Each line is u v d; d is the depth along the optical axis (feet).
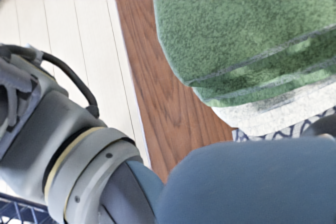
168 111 1.862
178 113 1.842
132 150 1.206
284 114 1.536
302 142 0.176
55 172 1.160
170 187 0.174
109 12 5.958
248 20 1.361
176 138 1.818
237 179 0.165
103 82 5.712
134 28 2.036
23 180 1.182
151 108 1.898
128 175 1.141
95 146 1.155
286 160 0.168
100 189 1.145
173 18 1.474
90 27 6.021
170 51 1.463
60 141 1.180
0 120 1.121
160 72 1.924
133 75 1.975
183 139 1.804
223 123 1.754
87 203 1.141
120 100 5.543
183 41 1.443
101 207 1.143
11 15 6.678
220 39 1.387
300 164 0.167
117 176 1.142
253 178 0.165
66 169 1.141
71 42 6.088
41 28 6.371
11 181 1.201
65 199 1.140
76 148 1.153
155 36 1.980
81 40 6.026
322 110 1.595
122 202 1.116
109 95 5.627
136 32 2.026
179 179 0.173
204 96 1.460
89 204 1.139
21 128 1.261
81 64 5.926
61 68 1.329
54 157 1.179
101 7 6.031
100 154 1.156
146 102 1.915
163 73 1.917
